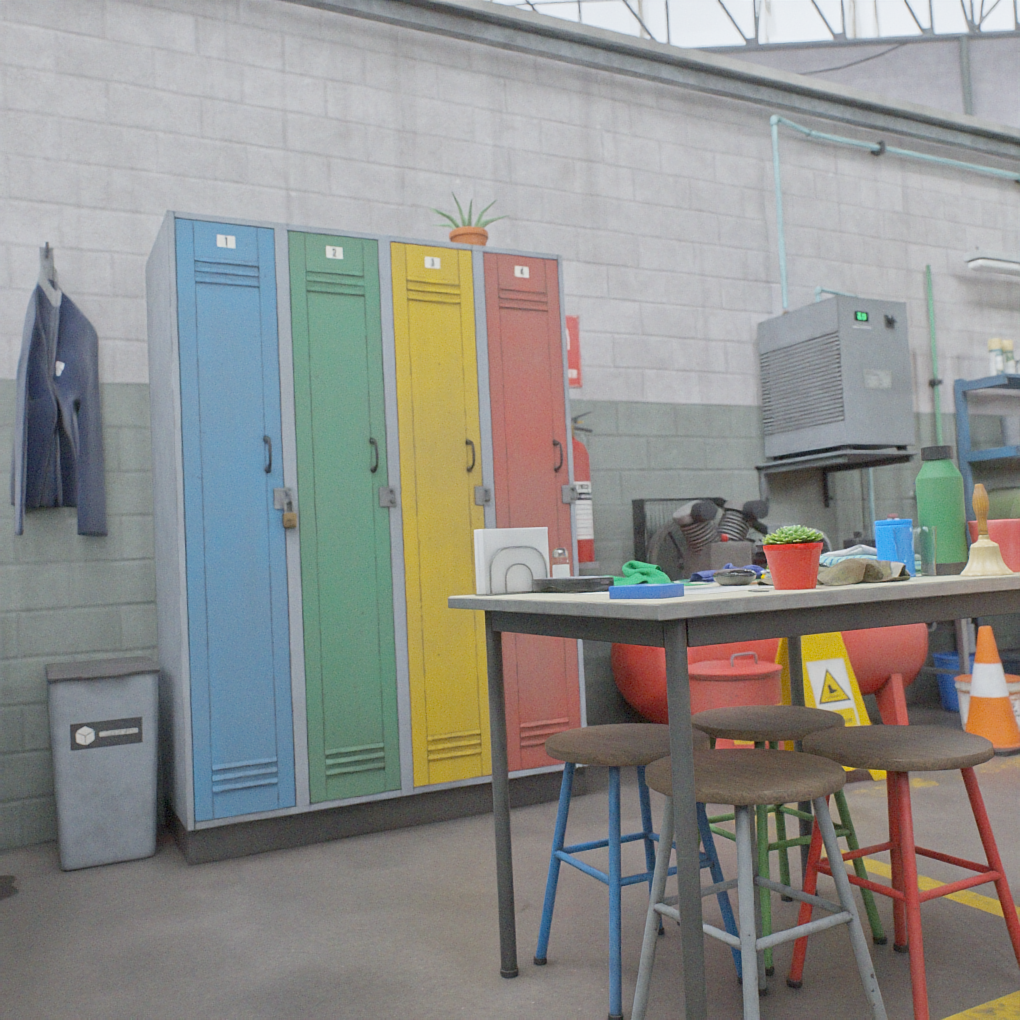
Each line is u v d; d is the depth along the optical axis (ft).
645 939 5.266
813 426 13.427
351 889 7.950
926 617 5.231
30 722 9.823
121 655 10.246
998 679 12.024
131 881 8.439
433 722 9.889
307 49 11.590
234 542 9.106
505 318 10.556
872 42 43.749
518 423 10.548
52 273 10.049
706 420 13.947
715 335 14.118
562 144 13.134
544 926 6.289
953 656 15.325
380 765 9.596
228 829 8.980
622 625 4.859
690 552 12.570
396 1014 5.700
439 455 10.104
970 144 16.605
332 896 7.802
